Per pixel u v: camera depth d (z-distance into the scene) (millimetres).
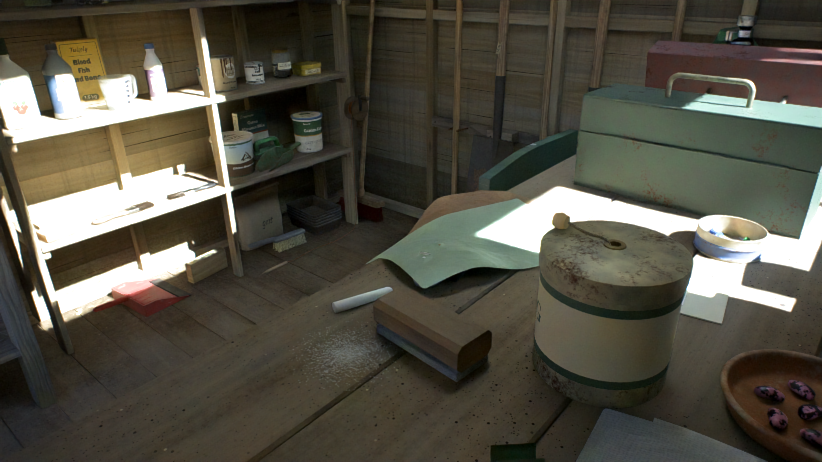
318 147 2586
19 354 1571
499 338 507
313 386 452
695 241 664
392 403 434
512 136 2269
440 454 388
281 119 2692
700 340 500
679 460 366
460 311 551
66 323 2055
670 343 419
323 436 404
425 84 2597
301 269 2398
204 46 1964
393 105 2765
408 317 479
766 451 386
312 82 2359
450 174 2680
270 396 443
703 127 707
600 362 410
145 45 1929
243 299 2187
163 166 2307
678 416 417
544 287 431
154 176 2289
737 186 703
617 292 382
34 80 1885
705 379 454
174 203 2042
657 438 390
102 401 1682
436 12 2385
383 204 2793
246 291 2241
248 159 2284
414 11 2456
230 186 2192
